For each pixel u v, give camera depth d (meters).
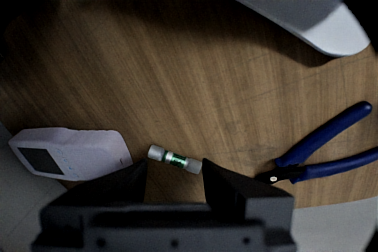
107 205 0.061
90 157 0.175
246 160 0.174
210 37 0.115
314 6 0.079
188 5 0.105
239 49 0.116
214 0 0.101
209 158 0.182
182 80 0.137
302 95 0.125
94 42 0.130
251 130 0.152
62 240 0.051
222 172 0.102
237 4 0.100
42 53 0.143
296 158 0.149
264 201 0.067
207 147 0.174
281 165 0.157
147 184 0.232
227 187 0.085
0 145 0.217
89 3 0.113
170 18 0.112
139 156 0.201
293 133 0.146
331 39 0.086
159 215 0.058
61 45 0.136
